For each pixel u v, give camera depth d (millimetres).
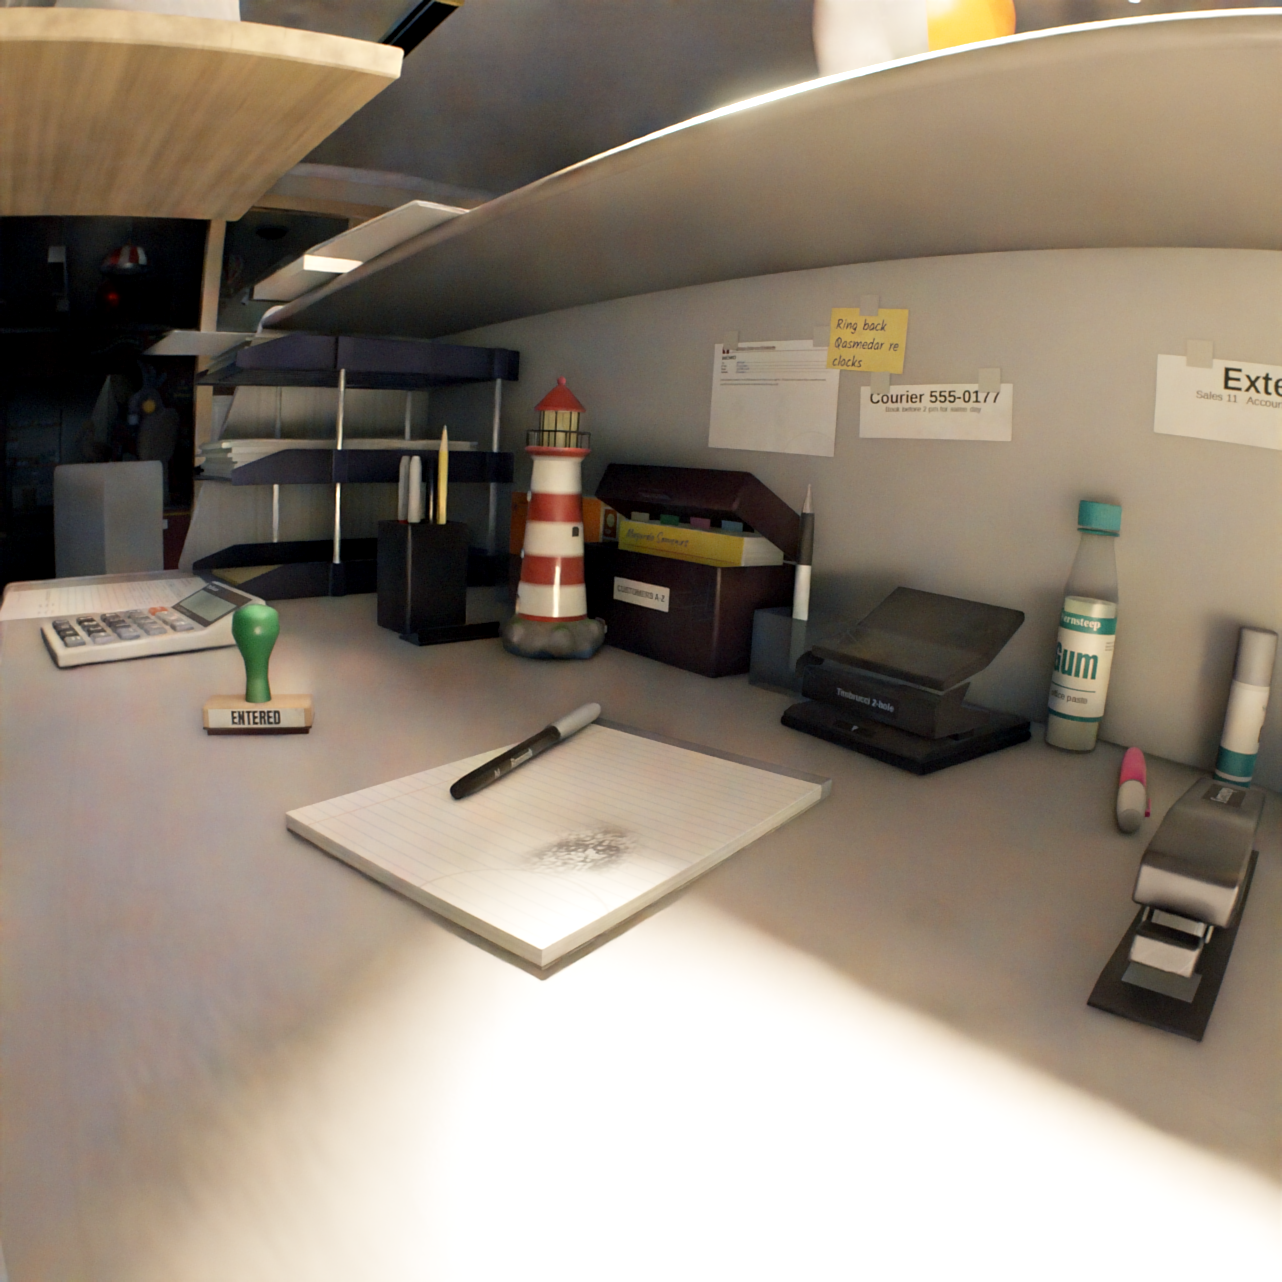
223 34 293
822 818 403
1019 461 561
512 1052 224
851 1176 181
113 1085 182
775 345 722
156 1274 128
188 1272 131
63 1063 184
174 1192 152
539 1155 185
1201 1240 142
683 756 456
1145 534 495
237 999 231
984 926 302
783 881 338
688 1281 149
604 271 748
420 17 2525
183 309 8789
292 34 314
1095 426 513
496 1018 239
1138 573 502
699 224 573
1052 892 328
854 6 768
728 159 432
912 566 642
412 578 737
